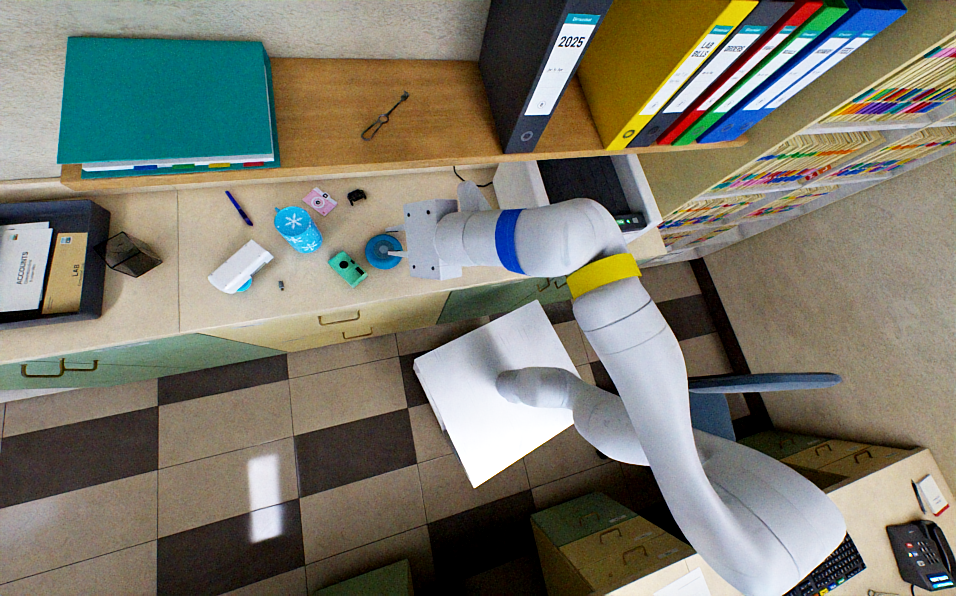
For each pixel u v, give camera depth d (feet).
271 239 3.088
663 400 0.848
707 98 2.163
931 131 3.502
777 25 1.738
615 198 3.182
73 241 2.742
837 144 3.146
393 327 5.055
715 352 7.198
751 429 6.844
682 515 0.902
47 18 1.700
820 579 3.681
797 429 6.148
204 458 4.901
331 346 5.685
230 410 5.134
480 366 3.157
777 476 0.848
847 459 4.842
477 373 3.133
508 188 3.289
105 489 4.585
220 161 1.827
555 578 4.588
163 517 4.624
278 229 2.741
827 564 3.753
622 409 1.419
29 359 2.537
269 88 2.045
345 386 5.553
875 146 3.344
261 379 5.336
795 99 2.560
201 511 4.724
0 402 4.359
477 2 2.080
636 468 6.139
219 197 3.102
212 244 2.972
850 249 5.021
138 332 2.671
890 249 4.621
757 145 2.865
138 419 4.875
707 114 2.305
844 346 5.285
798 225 5.601
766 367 6.495
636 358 0.865
